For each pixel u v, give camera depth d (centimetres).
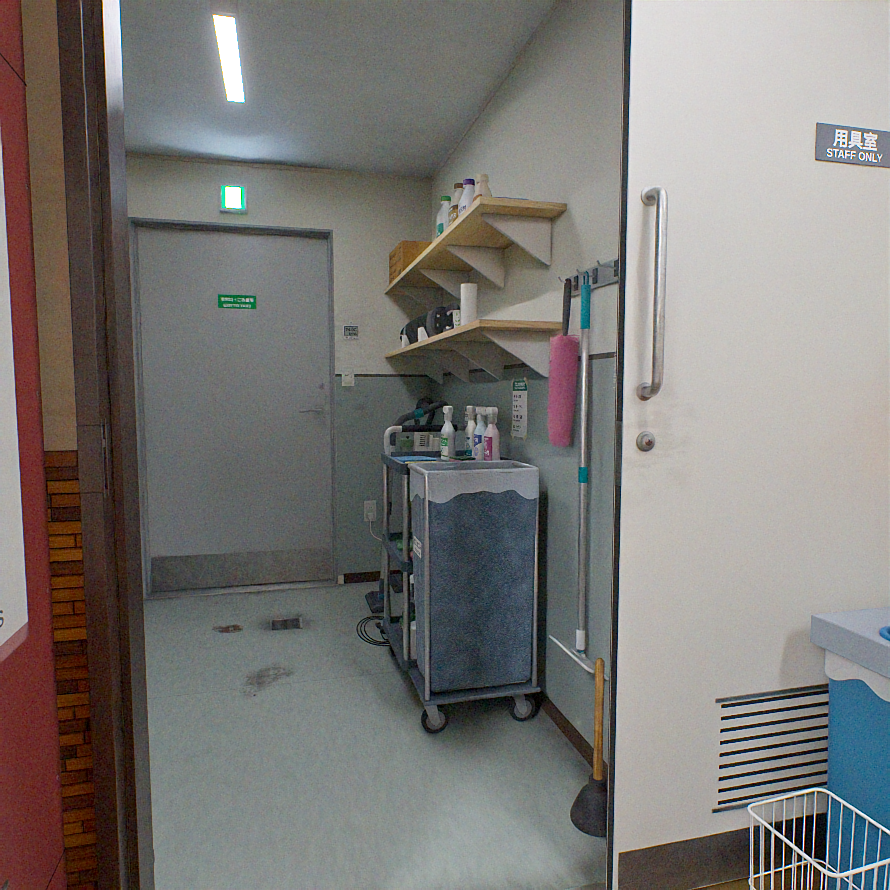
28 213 102.3
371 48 231.5
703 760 141.0
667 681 137.1
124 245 117.4
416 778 186.0
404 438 362.0
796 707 146.2
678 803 140.2
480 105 277.3
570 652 185.7
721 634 139.6
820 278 138.7
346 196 359.9
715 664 139.8
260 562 372.4
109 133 108.4
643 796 137.8
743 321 134.7
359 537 376.9
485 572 205.6
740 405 136.2
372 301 368.0
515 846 158.1
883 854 125.3
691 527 135.5
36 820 100.2
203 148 325.7
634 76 124.3
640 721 136.2
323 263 368.1
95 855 115.7
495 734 210.0
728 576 138.8
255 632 299.9
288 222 353.3
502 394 261.5
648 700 136.2
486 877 147.9
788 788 147.5
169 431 354.6
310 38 224.9
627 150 125.9
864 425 144.7
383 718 220.4
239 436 364.0
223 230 350.6
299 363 369.1
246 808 172.6
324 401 374.3
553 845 158.4
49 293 107.6
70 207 101.8
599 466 183.3
